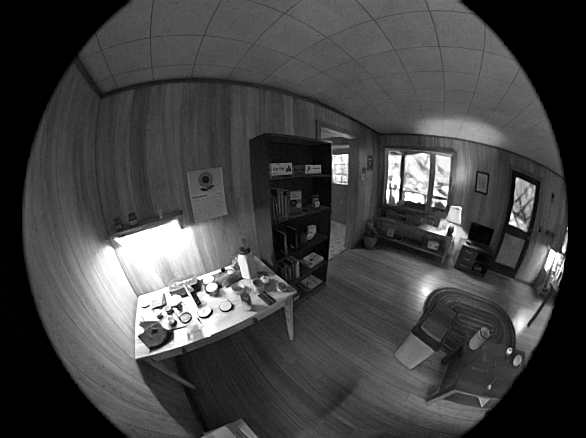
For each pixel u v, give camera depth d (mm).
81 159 228
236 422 328
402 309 1401
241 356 1038
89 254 303
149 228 717
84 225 293
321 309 1625
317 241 1643
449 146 1715
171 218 794
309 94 1306
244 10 218
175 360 756
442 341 515
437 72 427
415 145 2273
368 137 2488
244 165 1215
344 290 1892
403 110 1326
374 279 2017
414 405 331
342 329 1327
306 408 578
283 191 1258
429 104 938
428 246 2271
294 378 857
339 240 3289
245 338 1244
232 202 1228
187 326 646
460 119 890
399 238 2805
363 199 2783
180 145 837
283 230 1622
